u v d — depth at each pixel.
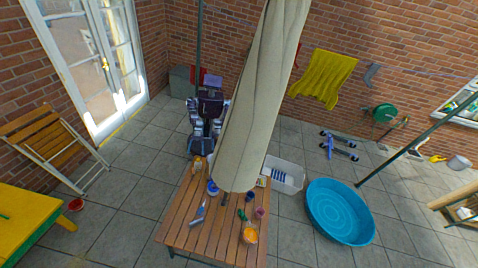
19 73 1.423
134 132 2.778
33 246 1.613
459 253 2.342
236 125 0.778
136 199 2.063
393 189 2.947
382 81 3.062
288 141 3.324
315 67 1.804
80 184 2.066
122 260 1.651
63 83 1.759
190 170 1.643
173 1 2.926
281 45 0.560
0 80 1.329
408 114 3.339
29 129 1.525
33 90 1.543
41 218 1.332
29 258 1.551
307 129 3.715
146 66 2.992
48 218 1.386
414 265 2.123
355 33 2.706
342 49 2.875
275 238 2.041
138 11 2.465
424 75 2.882
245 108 0.713
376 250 2.164
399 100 3.209
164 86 3.805
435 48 2.637
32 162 1.695
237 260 1.204
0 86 1.338
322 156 3.202
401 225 2.482
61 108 1.810
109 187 2.103
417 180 3.221
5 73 1.346
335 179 2.863
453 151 3.646
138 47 2.708
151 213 1.986
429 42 2.605
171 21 3.131
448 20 2.418
